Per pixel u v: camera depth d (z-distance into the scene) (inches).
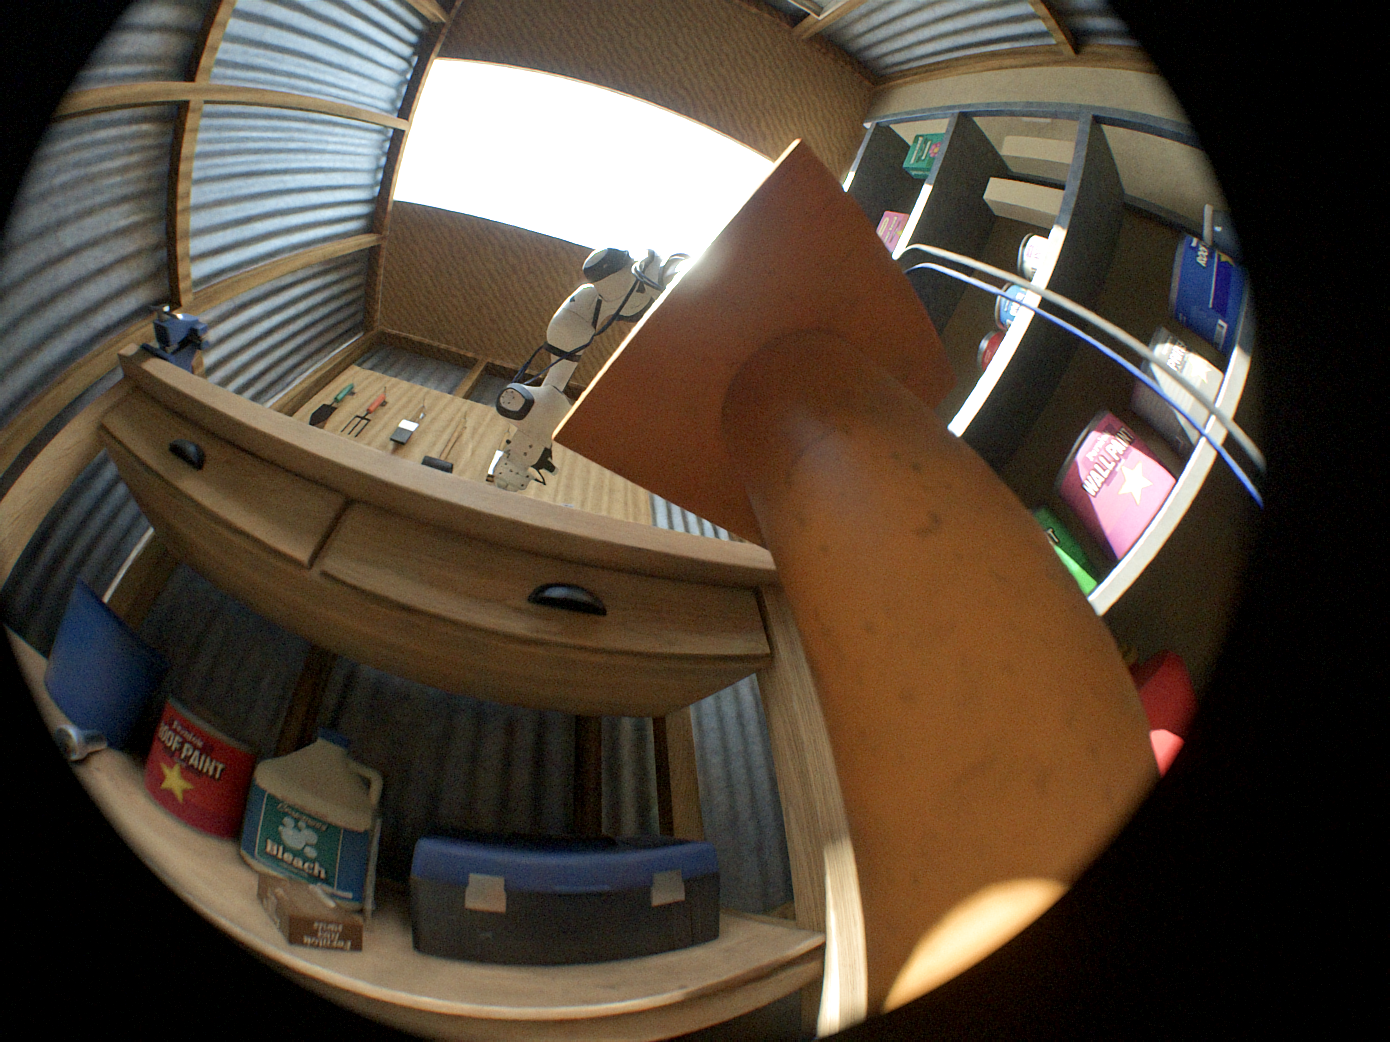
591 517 18.97
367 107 33.78
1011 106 9.33
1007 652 2.29
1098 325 2.91
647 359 11.54
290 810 5.31
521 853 8.30
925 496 4.84
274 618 17.00
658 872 8.29
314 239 38.91
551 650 14.61
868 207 34.77
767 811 22.11
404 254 59.08
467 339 70.49
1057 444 14.95
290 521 12.95
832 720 4.39
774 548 8.12
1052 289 11.09
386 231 55.19
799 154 7.72
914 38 20.23
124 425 8.41
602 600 17.34
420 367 67.23
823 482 6.77
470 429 53.01
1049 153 8.45
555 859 8.24
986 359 19.47
